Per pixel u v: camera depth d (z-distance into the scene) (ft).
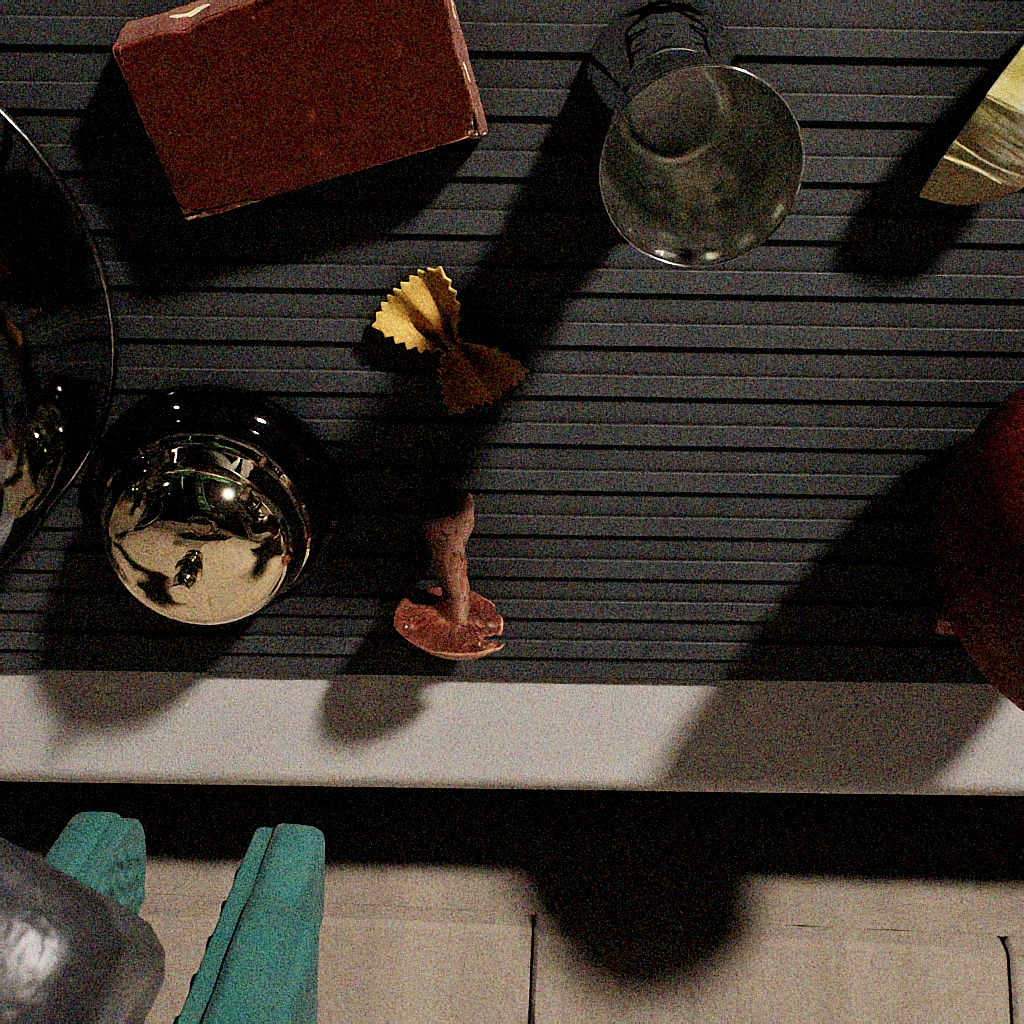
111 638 1.508
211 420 1.309
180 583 1.244
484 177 1.223
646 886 1.997
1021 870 2.084
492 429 1.360
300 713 1.587
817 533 1.428
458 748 1.617
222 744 1.615
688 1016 1.889
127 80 1.112
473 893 1.967
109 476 1.343
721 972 1.909
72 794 2.089
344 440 1.368
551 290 1.278
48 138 1.205
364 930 1.895
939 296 1.280
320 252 1.263
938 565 1.263
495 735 1.605
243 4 1.079
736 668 1.535
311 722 1.595
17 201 1.130
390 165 1.212
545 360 1.324
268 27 1.087
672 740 1.609
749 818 2.147
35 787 2.098
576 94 1.177
